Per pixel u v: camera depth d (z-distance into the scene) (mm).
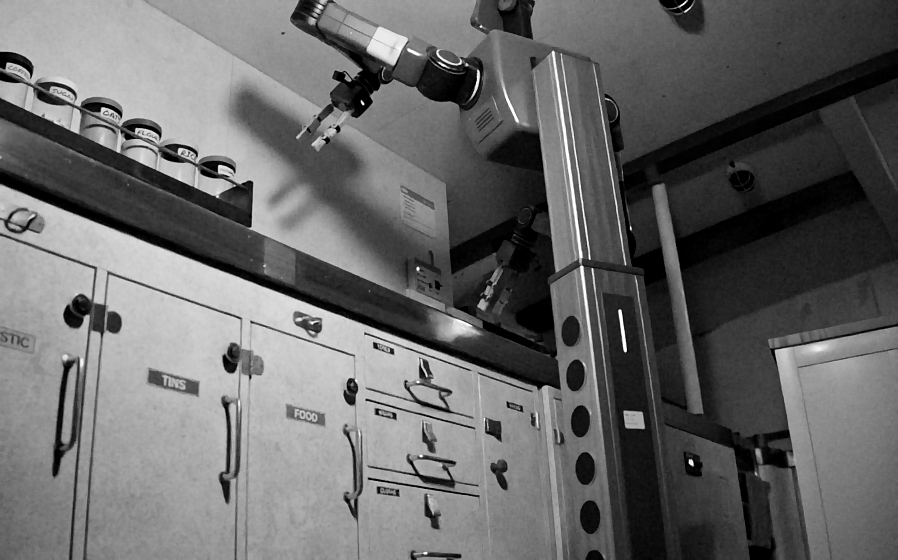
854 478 2031
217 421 1487
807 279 4998
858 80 3128
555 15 2772
